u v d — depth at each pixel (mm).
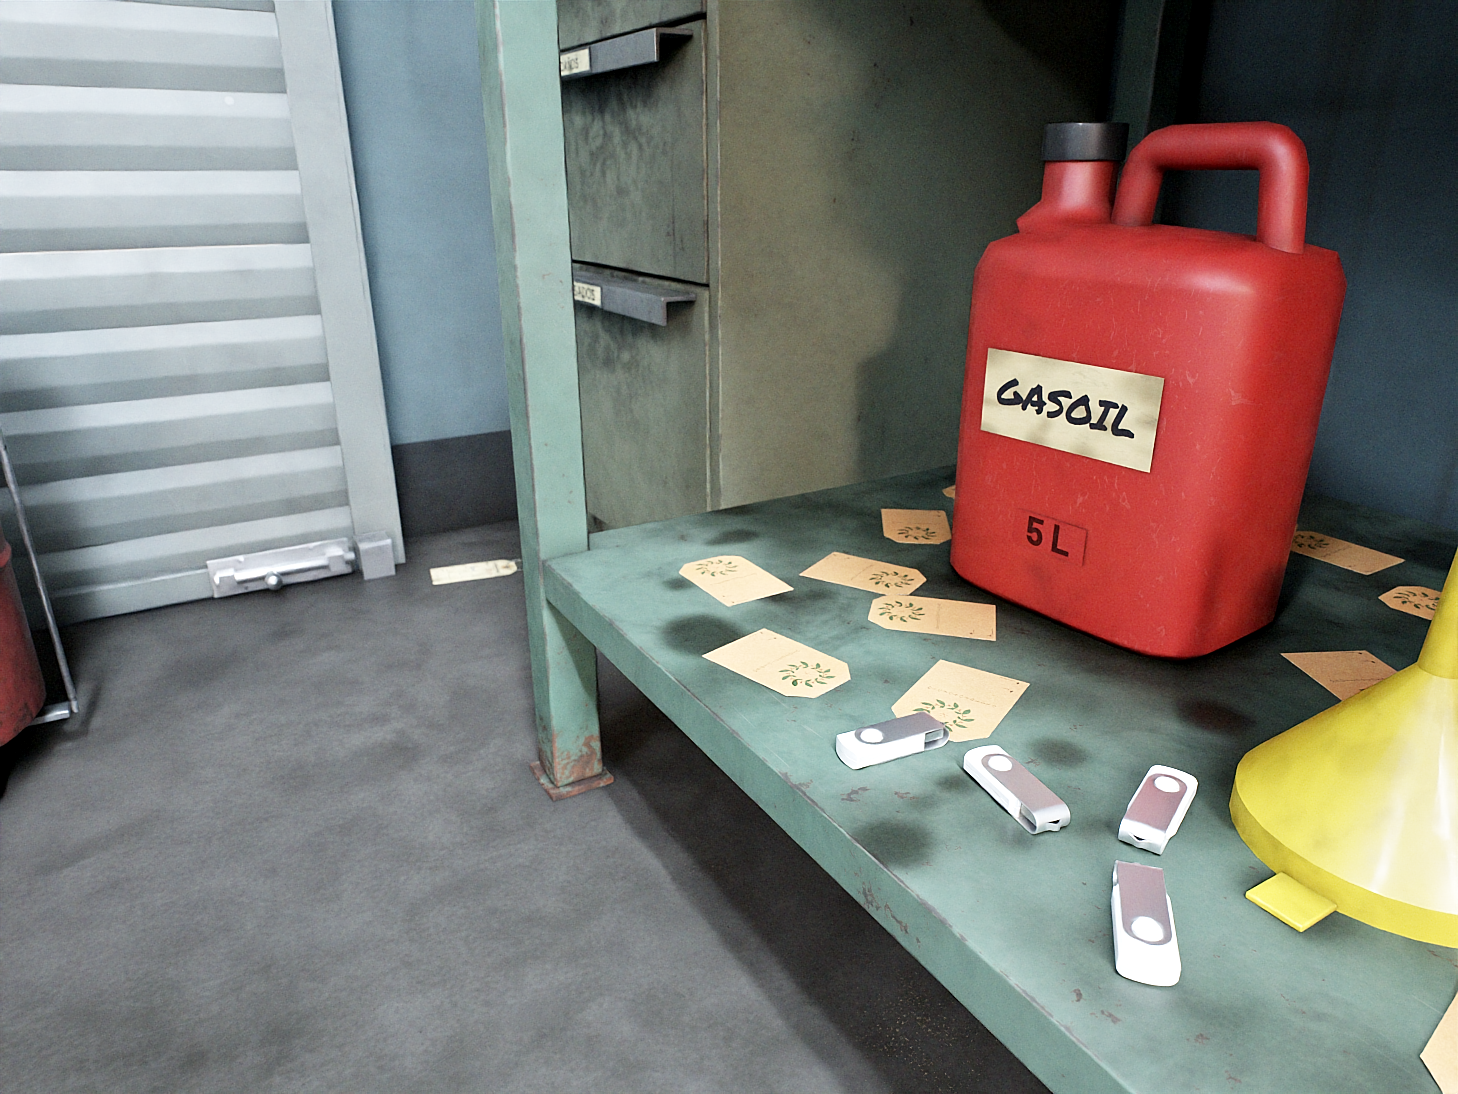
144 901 656
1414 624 593
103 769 802
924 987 586
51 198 952
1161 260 491
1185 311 484
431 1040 551
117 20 938
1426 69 740
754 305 841
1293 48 819
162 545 1093
